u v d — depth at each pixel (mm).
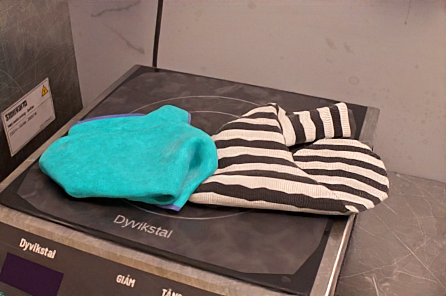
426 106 639
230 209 465
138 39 735
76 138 496
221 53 702
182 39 711
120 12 721
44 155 491
